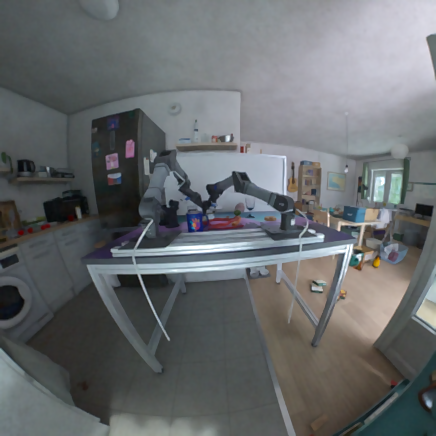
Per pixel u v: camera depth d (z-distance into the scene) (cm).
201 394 51.0
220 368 68.3
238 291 148.3
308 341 87.1
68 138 101.3
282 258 51.6
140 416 31.3
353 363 63.7
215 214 119.5
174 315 107.5
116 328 78.9
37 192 71.7
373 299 118.7
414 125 144.3
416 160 239.9
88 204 139.1
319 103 167.1
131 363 57.5
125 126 84.8
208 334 93.5
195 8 38.6
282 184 135.0
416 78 64.9
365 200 438.5
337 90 129.6
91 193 136.9
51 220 87.7
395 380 43.8
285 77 121.7
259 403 48.7
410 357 45.3
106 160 88.1
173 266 43.0
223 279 168.1
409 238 254.3
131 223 110.4
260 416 42.1
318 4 35.2
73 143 106.9
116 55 54.1
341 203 487.8
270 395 52.9
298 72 111.0
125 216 107.2
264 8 43.3
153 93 124.1
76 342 52.5
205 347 82.2
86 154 119.5
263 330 99.8
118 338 71.3
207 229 69.6
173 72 99.4
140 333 81.8
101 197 95.4
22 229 49.7
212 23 53.3
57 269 75.8
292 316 113.0
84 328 66.3
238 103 155.8
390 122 164.6
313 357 74.0
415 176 251.9
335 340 84.1
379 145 274.4
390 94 104.6
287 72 113.0
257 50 84.5
